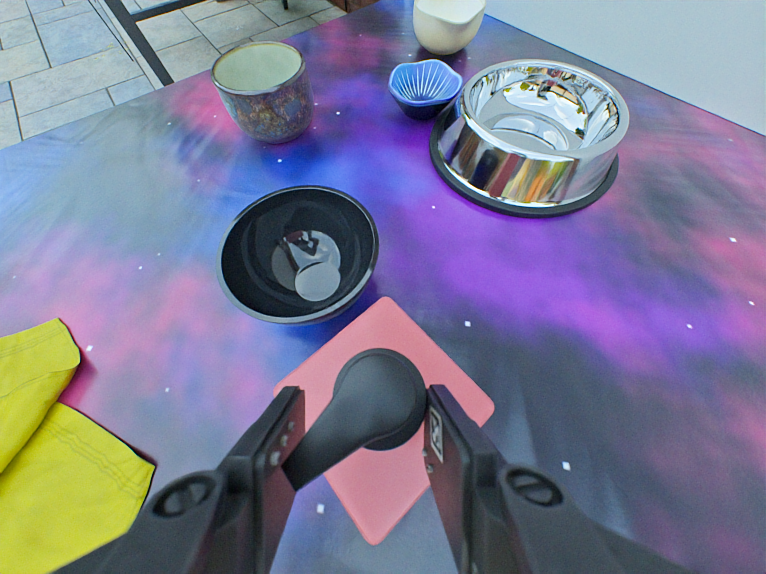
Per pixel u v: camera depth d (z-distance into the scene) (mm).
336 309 191
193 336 264
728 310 257
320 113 410
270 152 376
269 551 59
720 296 263
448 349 250
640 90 406
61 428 231
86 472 216
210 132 399
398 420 64
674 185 325
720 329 250
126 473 212
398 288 279
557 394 231
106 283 293
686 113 380
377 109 410
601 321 257
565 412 224
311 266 286
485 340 253
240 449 56
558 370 239
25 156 389
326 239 283
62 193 355
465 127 303
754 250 284
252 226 247
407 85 401
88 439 226
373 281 283
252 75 366
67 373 242
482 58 460
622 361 240
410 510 200
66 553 195
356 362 70
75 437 227
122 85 1860
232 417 231
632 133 367
